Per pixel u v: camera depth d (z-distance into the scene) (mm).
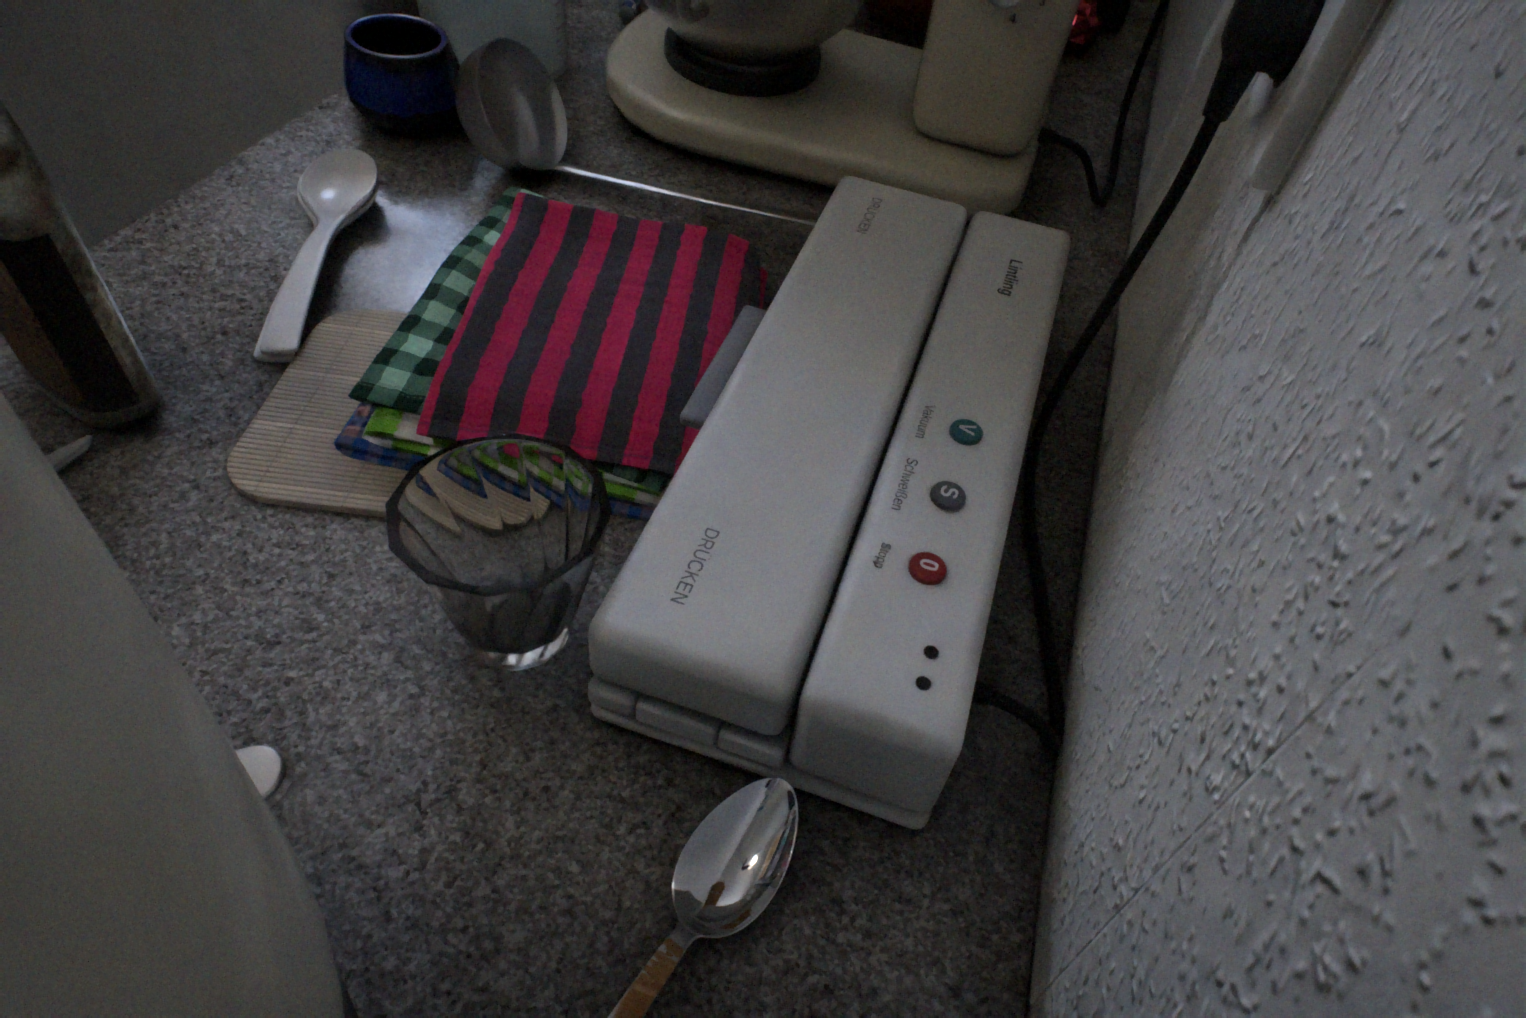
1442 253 229
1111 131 861
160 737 154
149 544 468
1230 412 345
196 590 454
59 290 447
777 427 460
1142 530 416
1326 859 195
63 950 115
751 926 380
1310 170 349
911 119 761
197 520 479
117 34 1199
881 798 394
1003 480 453
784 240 698
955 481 449
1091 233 748
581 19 888
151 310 573
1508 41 237
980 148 732
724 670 370
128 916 131
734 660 371
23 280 439
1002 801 426
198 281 594
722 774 420
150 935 136
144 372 500
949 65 693
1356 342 258
